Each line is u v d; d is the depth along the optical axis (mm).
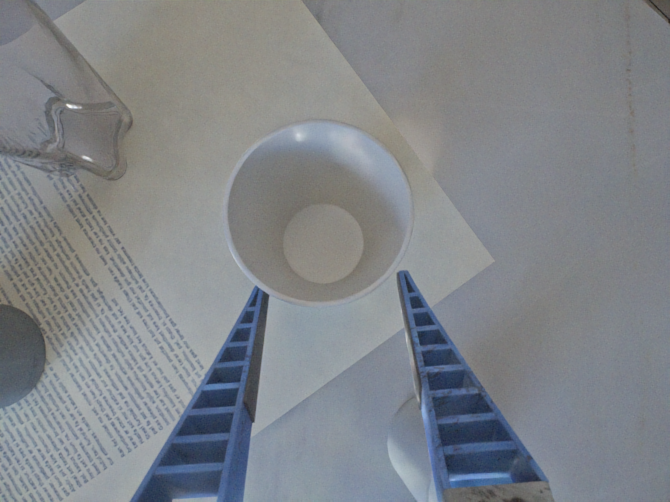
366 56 305
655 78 308
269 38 305
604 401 286
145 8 305
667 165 302
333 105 301
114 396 280
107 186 293
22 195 291
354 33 307
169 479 129
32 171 293
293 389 282
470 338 288
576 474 281
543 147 301
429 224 294
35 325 279
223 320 286
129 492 274
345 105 301
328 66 304
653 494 280
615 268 294
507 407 284
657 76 308
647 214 298
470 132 301
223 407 143
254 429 280
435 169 298
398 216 199
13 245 288
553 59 308
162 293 287
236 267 289
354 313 288
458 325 289
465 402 141
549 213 297
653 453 283
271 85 302
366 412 282
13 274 286
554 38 309
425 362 158
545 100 305
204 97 300
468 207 296
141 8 305
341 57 305
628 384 287
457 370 146
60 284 286
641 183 300
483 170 299
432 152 300
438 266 292
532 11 311
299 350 285
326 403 282
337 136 195
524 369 287
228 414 142
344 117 300
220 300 287
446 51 307
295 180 239
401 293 180
